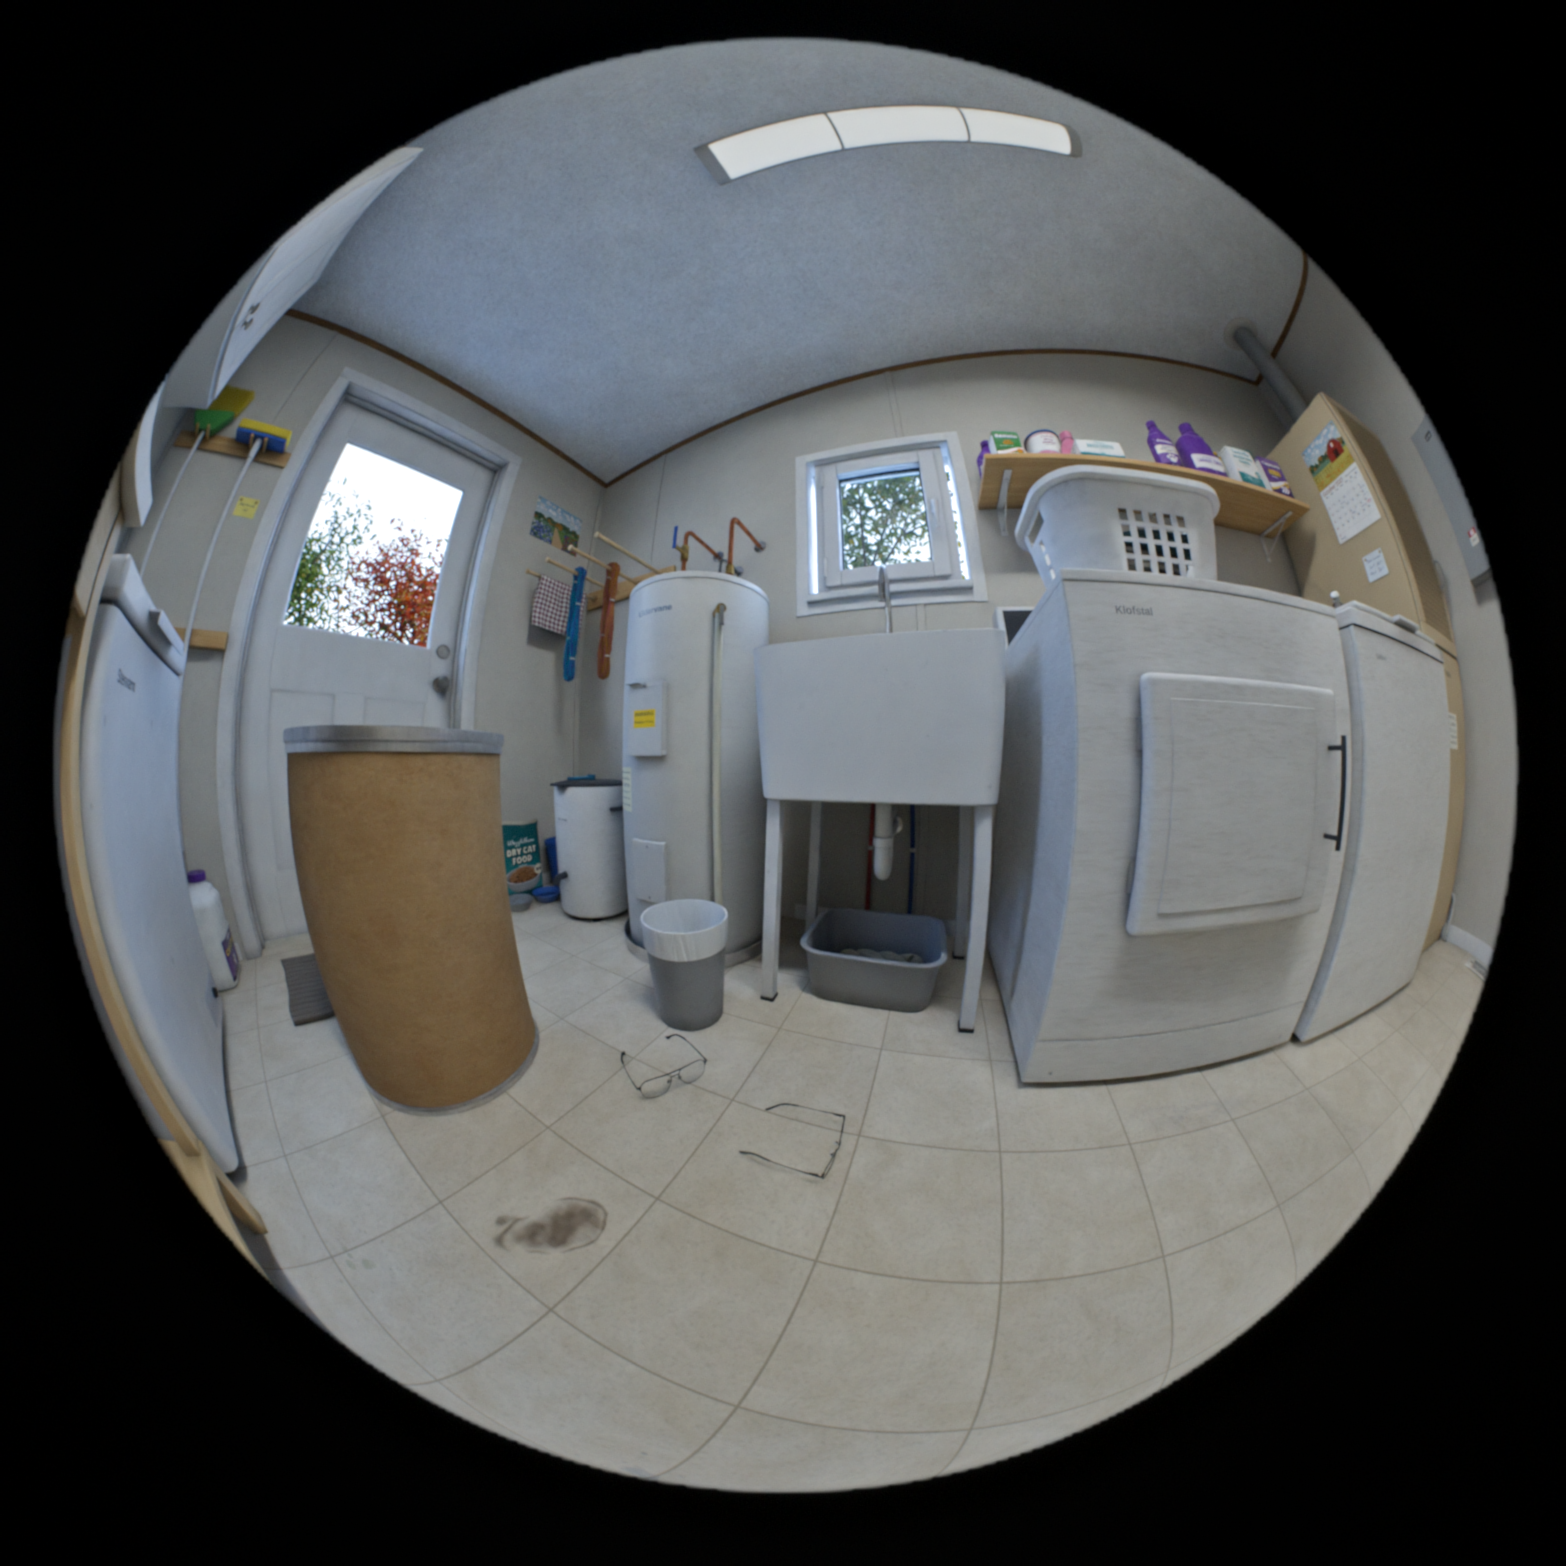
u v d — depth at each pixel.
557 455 1.418
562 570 1.604
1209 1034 0.335
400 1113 0.282
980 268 0.572
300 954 0.514
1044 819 0.607
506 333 0.672
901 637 0.687
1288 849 0.281
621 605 1.682
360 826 0.325
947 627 1.159
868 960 0.775
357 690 0.849
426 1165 0.219
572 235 0.363
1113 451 0.694
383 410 0.590
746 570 1.429
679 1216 0.280
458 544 1.140
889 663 0.700
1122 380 0.773
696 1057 0.624
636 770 1.010
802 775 0.781
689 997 0.697
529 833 1.408
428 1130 0.282
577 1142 0.373
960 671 0.653
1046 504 0.539
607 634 1.426
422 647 1.083
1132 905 0.410
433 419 0.777
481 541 1.199
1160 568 0.477
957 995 0.812
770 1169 0.374
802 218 0.454
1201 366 0.532
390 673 0.967
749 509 1.424
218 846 0.322
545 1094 0.456
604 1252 0.200
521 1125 0.372
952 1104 0.475
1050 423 0.950
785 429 1.359
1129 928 0.407
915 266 0.627
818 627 1.323
